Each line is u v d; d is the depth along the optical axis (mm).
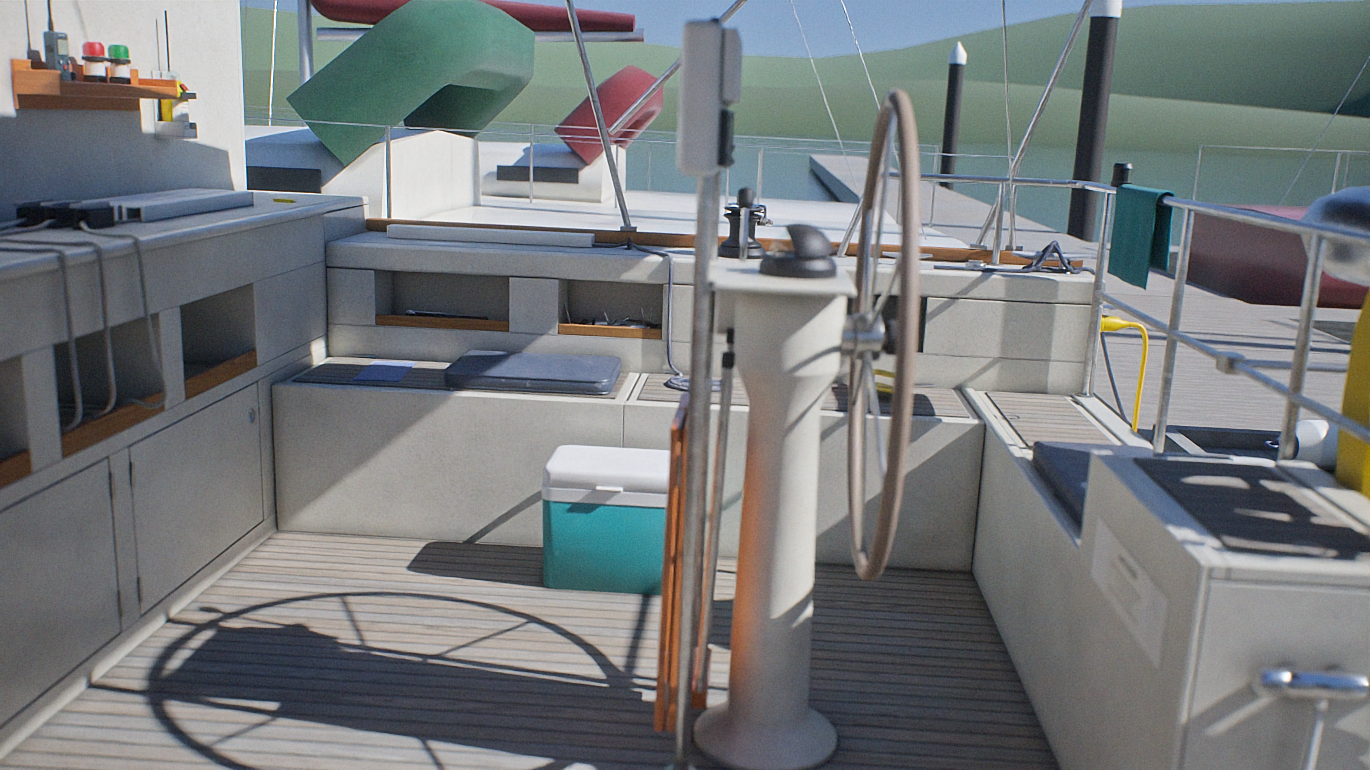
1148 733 1882
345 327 3842
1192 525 1884
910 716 2572
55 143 3085
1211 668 1738
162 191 3439
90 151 3246
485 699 2565
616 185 4023
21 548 2287
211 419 3058
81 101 3171
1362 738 1750
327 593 3084
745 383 2251
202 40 3848
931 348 3754
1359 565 1719
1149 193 3145
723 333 2429
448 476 3450
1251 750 1763
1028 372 3754
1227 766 1771
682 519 2206
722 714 2434
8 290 2206
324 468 3465
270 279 3379
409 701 2543
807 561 2322
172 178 3701
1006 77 3604
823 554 3440
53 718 2411
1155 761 1844
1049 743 2477
